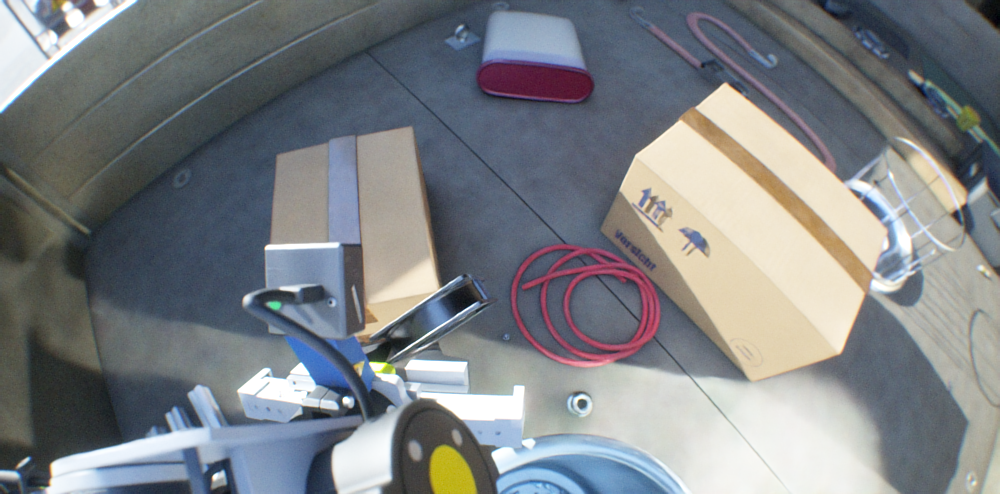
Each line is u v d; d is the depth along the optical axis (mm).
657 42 1006
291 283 165
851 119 923
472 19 1029
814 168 537
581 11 1062
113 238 719
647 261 656
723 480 533
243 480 96
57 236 620
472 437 147
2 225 436
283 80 876
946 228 759
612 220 674
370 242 536
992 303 648
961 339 609
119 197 743
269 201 757
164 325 635
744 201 502
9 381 332
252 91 837
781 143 557
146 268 687
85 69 498
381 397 206
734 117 576
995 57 948
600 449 324
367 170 589
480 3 1071
